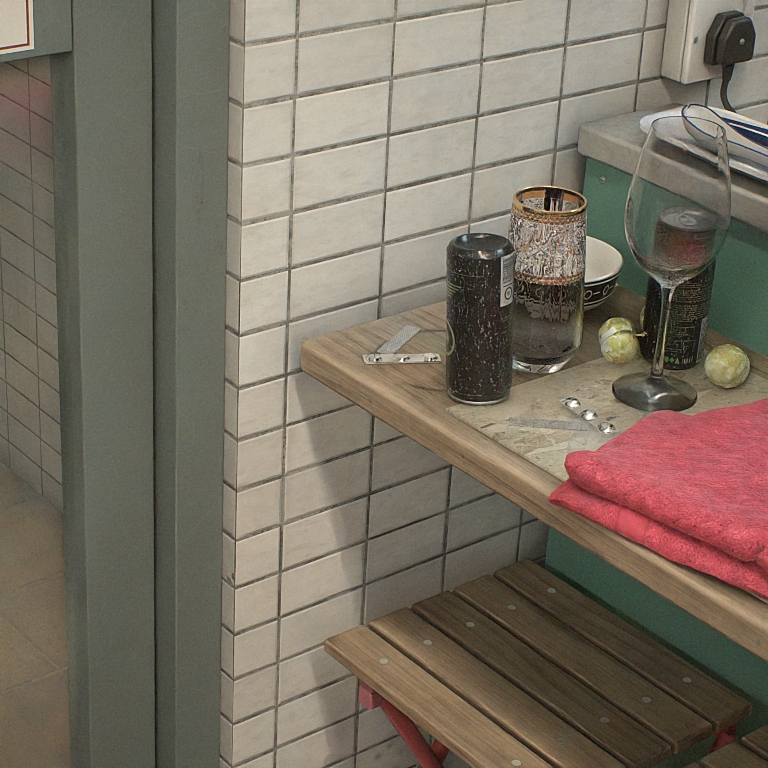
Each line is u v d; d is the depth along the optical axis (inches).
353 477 68.82
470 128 65.83
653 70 70.63
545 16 66.05
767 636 49.55
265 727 70.99
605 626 70.58
